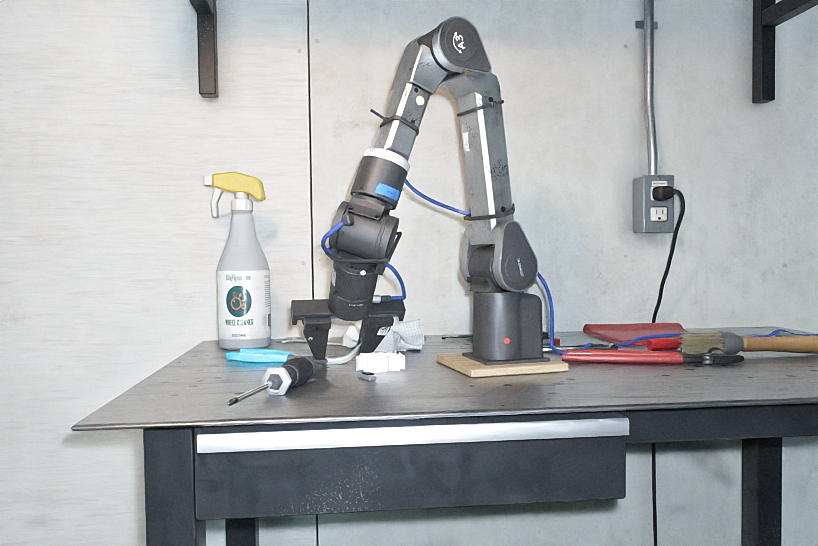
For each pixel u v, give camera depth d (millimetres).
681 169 1322
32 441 1217
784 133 1341
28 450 1217
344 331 1267
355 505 683
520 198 1292
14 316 1206
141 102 1215
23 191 1200
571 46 1291
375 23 1252
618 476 710
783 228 1348
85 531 1232
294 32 1238
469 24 810
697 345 961
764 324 1351
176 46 1217
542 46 1285
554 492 703
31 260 1206
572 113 1296
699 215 1329
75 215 1210
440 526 1299
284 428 657
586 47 1294
